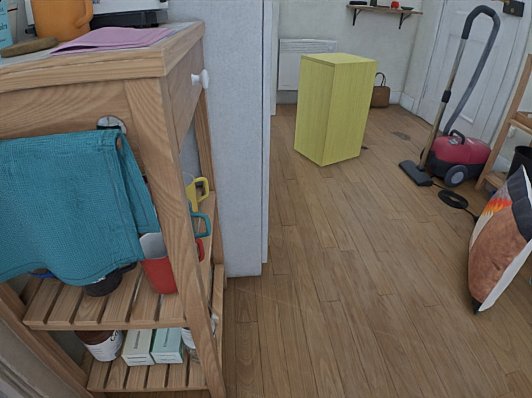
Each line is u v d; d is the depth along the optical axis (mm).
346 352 880
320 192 1600
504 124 1401
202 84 452
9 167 245
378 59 2706
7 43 317
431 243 1280
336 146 1801
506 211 883
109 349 676
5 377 455
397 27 2535
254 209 925
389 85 2872
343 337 921
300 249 1241
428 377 807
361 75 1593
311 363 853
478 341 892
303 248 1246
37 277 493
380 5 2311
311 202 1522
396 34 2573
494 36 1297
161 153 301
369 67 1590
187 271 414
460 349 874
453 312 989
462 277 1119
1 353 435
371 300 1037
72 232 291
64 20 344
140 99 266
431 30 2342
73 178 265
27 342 500
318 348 891
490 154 1518
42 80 239
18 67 228
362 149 2057
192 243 398
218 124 746
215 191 806
